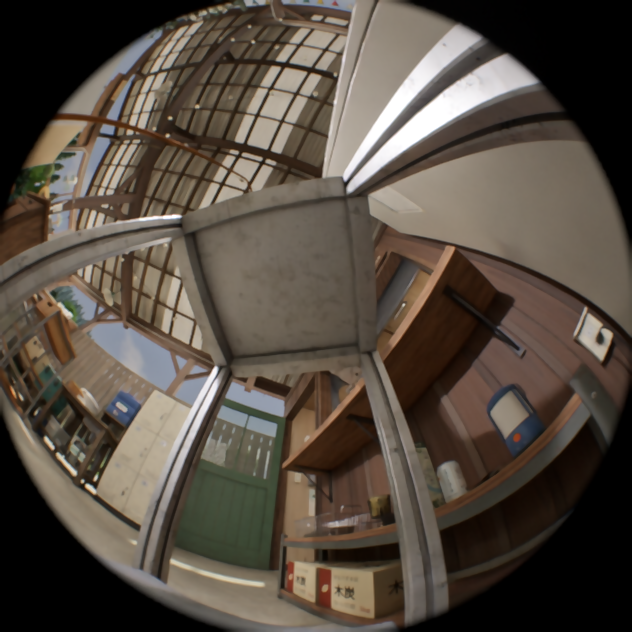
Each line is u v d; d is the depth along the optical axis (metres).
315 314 0.429
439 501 0.256
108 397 1.460
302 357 0.448
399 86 0.124
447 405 0.553
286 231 0.356
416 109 0.057
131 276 2.405
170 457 0.220
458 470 0.302
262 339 0.459
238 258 0.378
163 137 0.090
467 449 0.388
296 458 0.917
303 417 2.775
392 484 0.181
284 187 0.289
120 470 0.761
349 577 0.190
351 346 0.456
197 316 0.393
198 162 2.486
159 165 2.368
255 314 0.431
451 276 0.485
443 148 0.072
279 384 3.312
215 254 0.374
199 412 0.318
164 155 2.320
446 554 0.167
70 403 0.822
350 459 0.913
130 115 1.450
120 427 1.226
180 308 3.041
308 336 0.453
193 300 0.377
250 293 0.410
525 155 0.087
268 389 3.112
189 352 2.900
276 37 0.884
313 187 0.289
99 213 2.320
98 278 2.653
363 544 0.257
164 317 3.039
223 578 0.288
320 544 0.361
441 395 0.601
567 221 0.093
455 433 0.467
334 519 0.691
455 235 0.617
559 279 0.217
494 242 0.408
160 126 1.293
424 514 0.122
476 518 0.200
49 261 0.064
